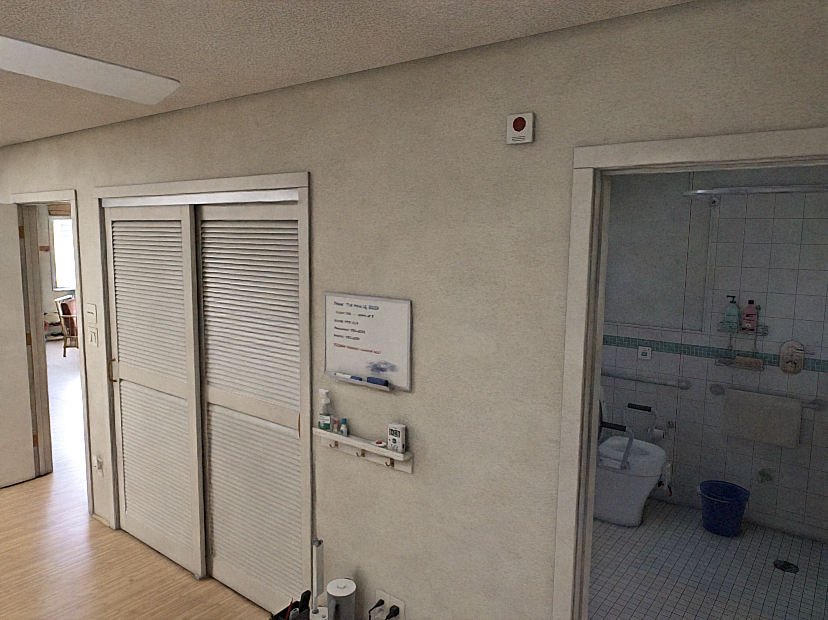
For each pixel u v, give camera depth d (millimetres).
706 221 3873
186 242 2966
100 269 3484
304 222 2384
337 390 2376
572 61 1674
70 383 7175
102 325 3532
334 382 2382
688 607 2992
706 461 3995
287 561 2791
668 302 4063
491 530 1984
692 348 3986
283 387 2693
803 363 3607
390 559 2280
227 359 2935
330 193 2301
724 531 3686
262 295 2719
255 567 2954
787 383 3668
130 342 3436
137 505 3553
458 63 1901
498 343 1903
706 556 3460
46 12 1614
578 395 1737
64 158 3675
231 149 2653
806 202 3526
